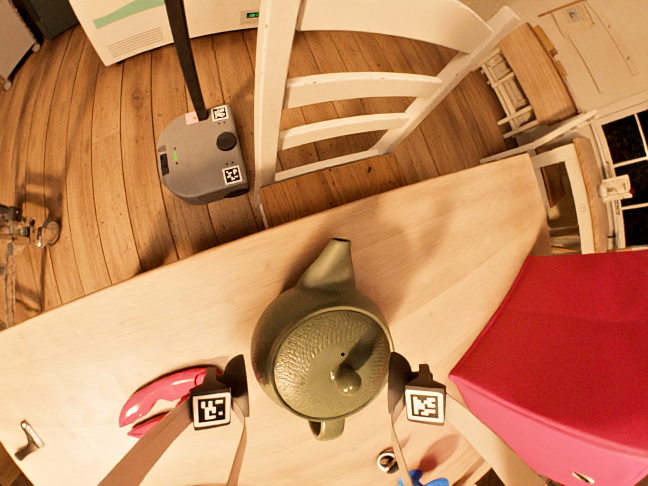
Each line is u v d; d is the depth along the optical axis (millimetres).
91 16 334
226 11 727
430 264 246
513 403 152
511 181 329
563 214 1404
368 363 133
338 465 188
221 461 149
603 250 718
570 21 676
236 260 182
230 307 177
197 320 166
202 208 839
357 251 218
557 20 770
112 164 707
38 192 532
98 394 117
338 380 112
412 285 236
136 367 140
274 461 167
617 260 160
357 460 196
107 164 697
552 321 196
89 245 648
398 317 227
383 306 222
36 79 451
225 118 743
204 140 713
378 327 144
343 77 275
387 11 173
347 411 131
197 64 857
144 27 575
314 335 127
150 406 129
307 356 122
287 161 971
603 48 569
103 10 352
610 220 1034
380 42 1246
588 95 899
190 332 163
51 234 520
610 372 88
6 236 269
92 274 643
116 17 429
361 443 200
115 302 141
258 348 132
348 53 1144
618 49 451
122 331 140
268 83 221
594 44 621
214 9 685
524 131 1532
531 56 1028
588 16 508
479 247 279
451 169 1300
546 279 255
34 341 93
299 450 178
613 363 91
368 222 225
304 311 136
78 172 637
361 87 306
